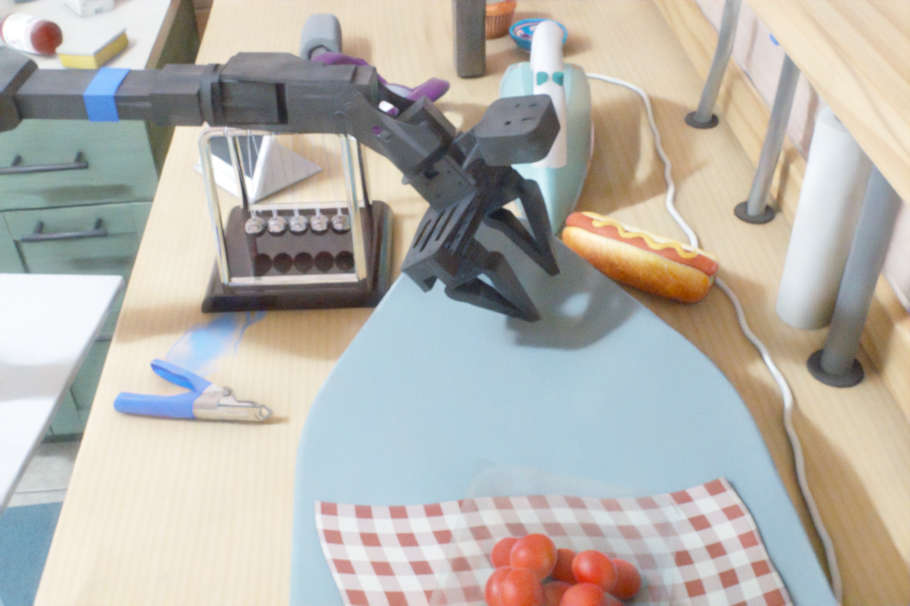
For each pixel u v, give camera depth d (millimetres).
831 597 571
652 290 905
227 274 905
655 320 767
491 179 745
